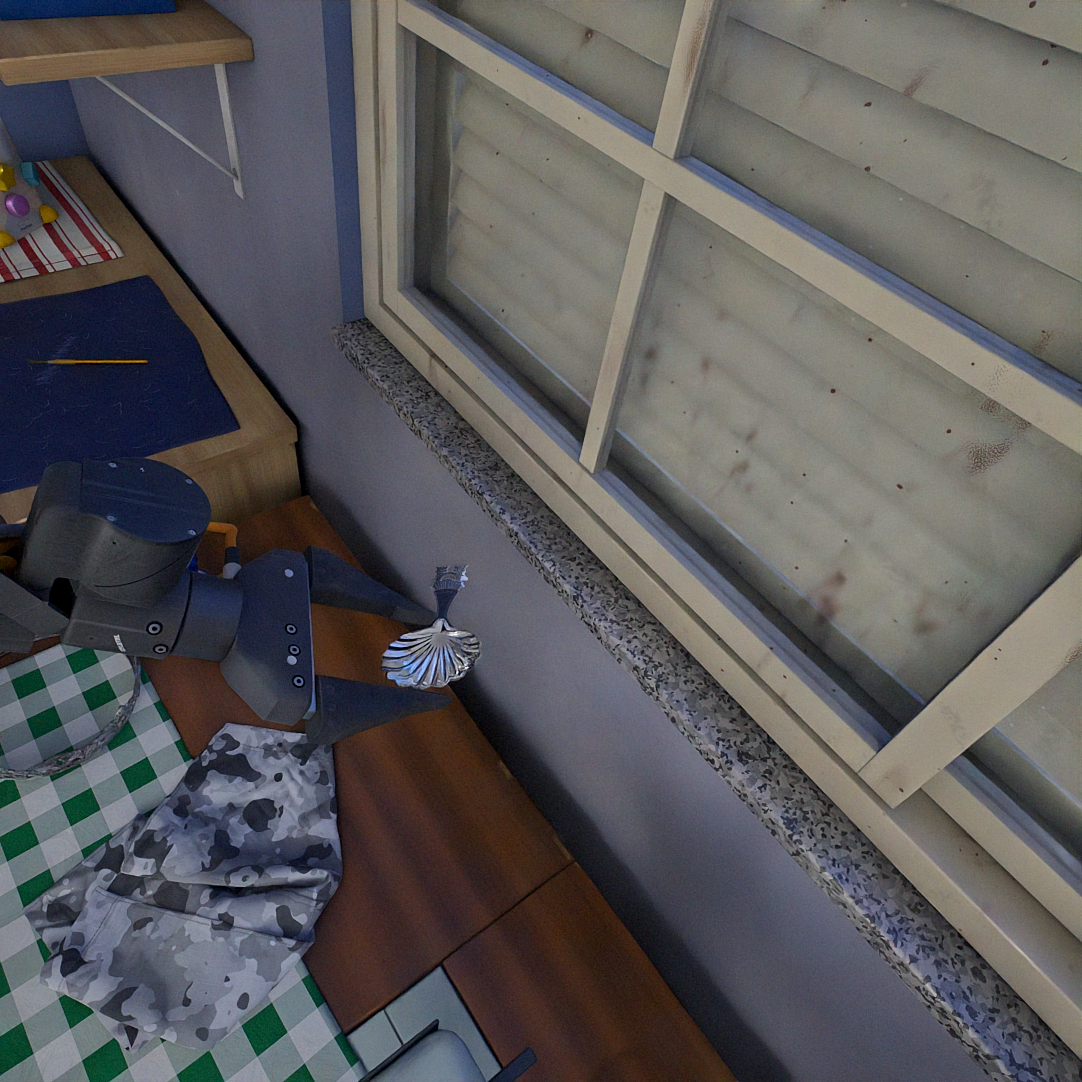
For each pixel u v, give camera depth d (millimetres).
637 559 546
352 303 740
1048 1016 399
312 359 863
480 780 726
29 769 686
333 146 626
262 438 942
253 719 741
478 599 744
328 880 620
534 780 811
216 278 1051
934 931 429
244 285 960
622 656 535
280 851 656
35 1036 560
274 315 911
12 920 607
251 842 658
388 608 541
